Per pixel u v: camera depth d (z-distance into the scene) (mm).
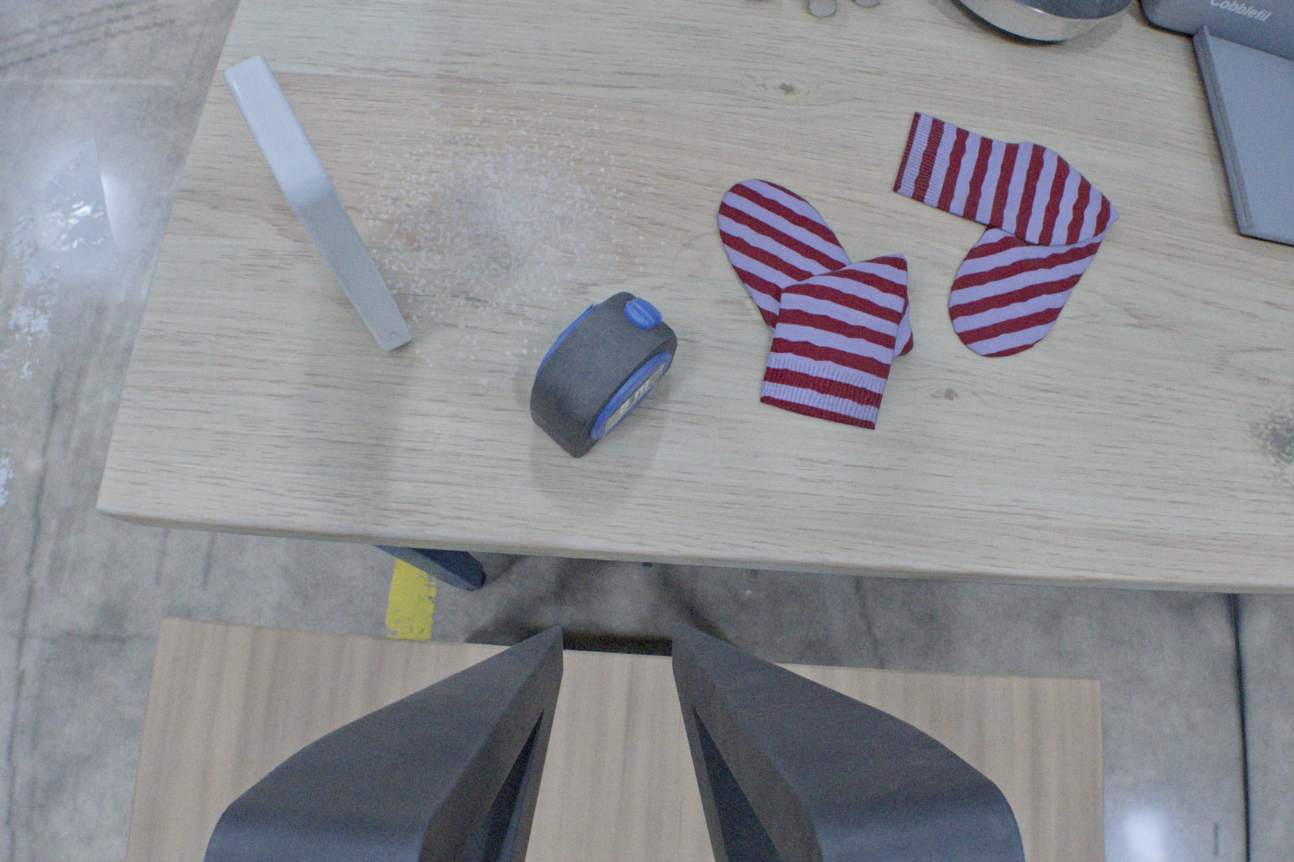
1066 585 418
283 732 333
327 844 63
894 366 408
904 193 436
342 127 406
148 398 356
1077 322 430
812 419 394
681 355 395
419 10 432
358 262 292
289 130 244
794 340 394
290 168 240
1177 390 427
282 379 367
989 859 66
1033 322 422
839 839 66
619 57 439
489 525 361
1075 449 408
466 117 417
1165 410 422
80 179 1317
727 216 416
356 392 370
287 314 376
